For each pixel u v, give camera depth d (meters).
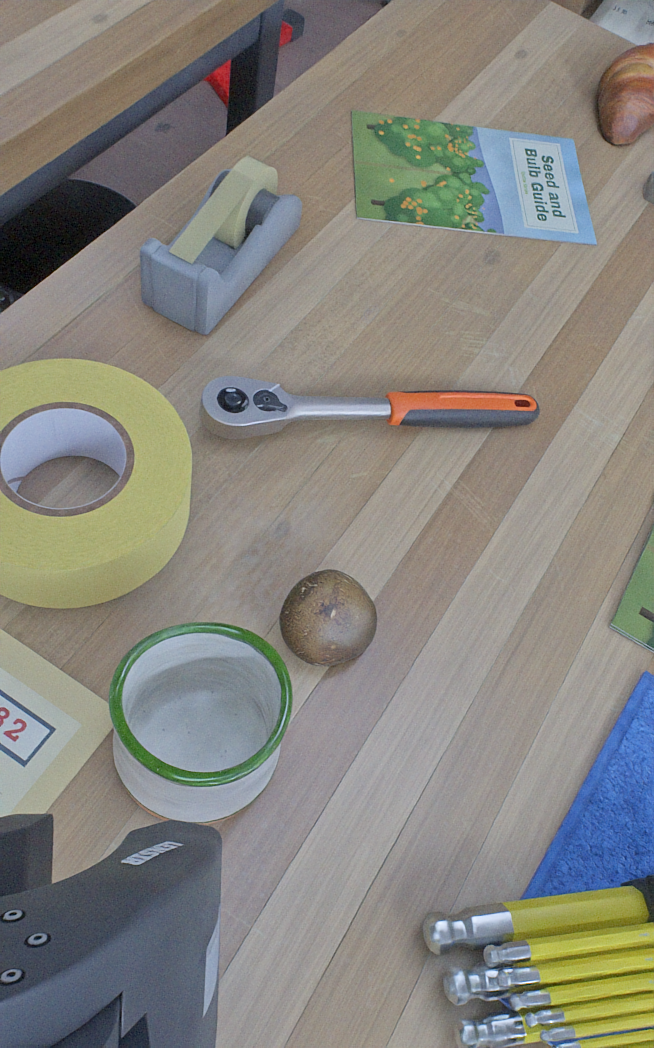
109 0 0.819
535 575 0.574
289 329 0.650
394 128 0.790
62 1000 0.162
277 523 0.563
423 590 0.555
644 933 0.432
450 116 0.817
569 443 0.637
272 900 0.448
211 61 0.993
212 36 0.870
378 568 0.558
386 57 0.847
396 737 0.502
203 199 0.647
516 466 0.619
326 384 0.629
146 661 0.418
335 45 2.404
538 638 0.551
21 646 0.492
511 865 0.477
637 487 0.626
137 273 0.654
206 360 0.622
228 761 0.472
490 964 0.416
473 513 0.592
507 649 0.543
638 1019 0.416
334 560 0.555
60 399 0.523
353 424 0.615
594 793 0.501
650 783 0.509
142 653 0.405
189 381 0.610
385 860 0.467
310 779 0.482
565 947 0.423
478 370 0.660
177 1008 0.199
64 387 0.528
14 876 0.238
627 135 0.824
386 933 0.449
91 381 0.534
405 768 0.494
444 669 0.529
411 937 0.450
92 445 0.552
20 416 0.512
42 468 0.555
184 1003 0.203
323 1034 0.423
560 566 0.581
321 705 0.505
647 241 0.769
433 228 0.734
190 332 0.633
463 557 0.572
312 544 0.559
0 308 1.290
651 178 0.791
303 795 0.477
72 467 0.559
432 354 0.661
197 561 0.539
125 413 0.526
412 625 0.541
